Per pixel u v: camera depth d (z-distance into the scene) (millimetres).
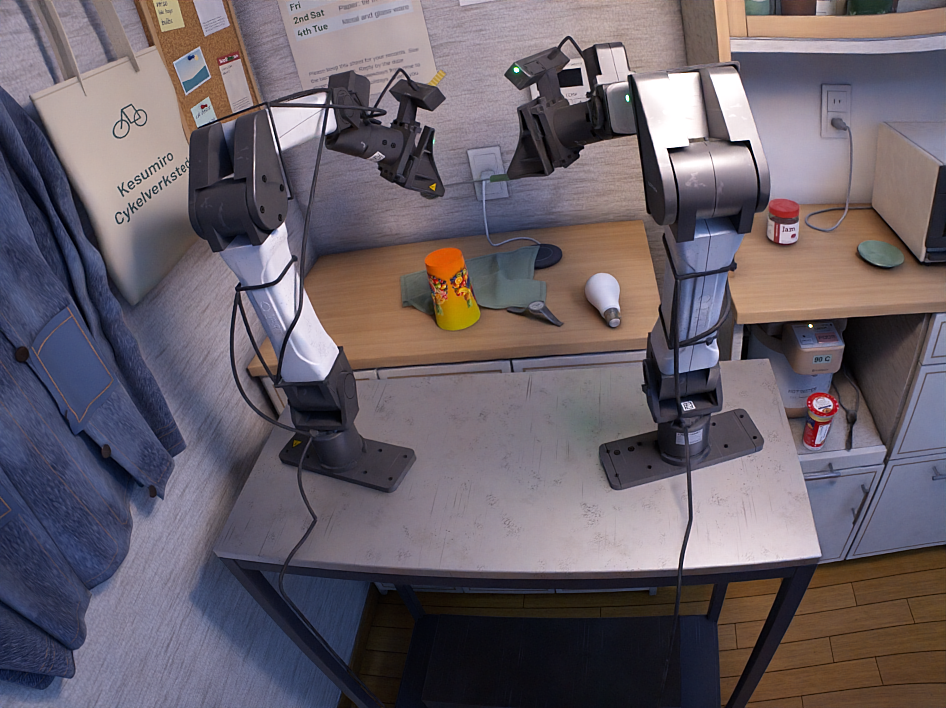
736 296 956
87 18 686
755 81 1029
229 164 598
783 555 562
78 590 619
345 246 1432
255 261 604
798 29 717
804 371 1035
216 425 1026
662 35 1024
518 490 716
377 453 798
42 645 518
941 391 947
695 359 596
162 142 801
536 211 1312
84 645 641
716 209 433
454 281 1018
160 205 799
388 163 879
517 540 659
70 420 615
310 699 1207
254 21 1092
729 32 746
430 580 667
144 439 744
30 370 561
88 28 690
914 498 1145
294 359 695
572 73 1089
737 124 414
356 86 821
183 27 897
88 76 639
